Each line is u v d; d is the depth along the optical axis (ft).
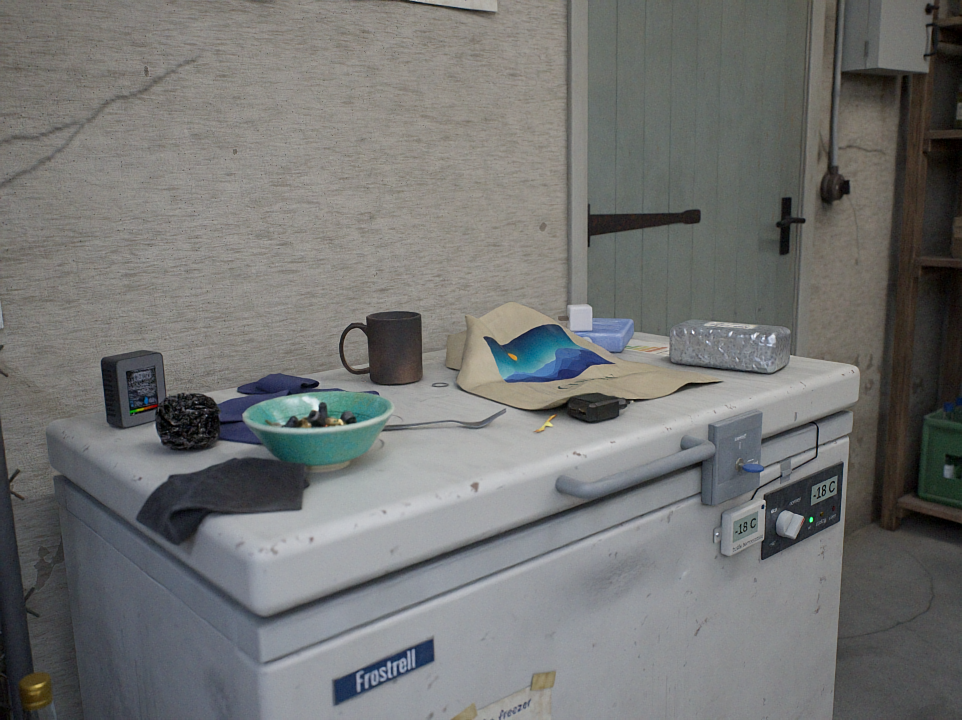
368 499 2.967
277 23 4.813
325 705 2.861
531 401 4.084
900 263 9.353
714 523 4.118
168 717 3.381
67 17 4.155
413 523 2.944
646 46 6.669
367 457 3.397
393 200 5.435
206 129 4.647
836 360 9.105
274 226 4.961
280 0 4.806
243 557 2.642
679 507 3.932
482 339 4.587
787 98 7.916
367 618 2.919
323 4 4.967
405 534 2.929
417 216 5.566
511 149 5.975
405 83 5.373
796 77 7.960
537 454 3.389
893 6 8.117
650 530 3.818
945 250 10.346
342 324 5.325
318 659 2.819
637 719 3.947
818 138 8.226
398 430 3.737
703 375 4.449
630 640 3.835
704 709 4.282
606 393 4.133
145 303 4.570
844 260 8.941
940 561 9.107
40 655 4.479
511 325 4.823
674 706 4.117
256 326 4.974
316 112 5.030
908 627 7.846
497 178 5.934
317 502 2.950
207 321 4.791
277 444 3.119
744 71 7.468
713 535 4.126
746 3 7.359
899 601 8.307
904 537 9.699
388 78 5.294
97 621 3.881
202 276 4.740
